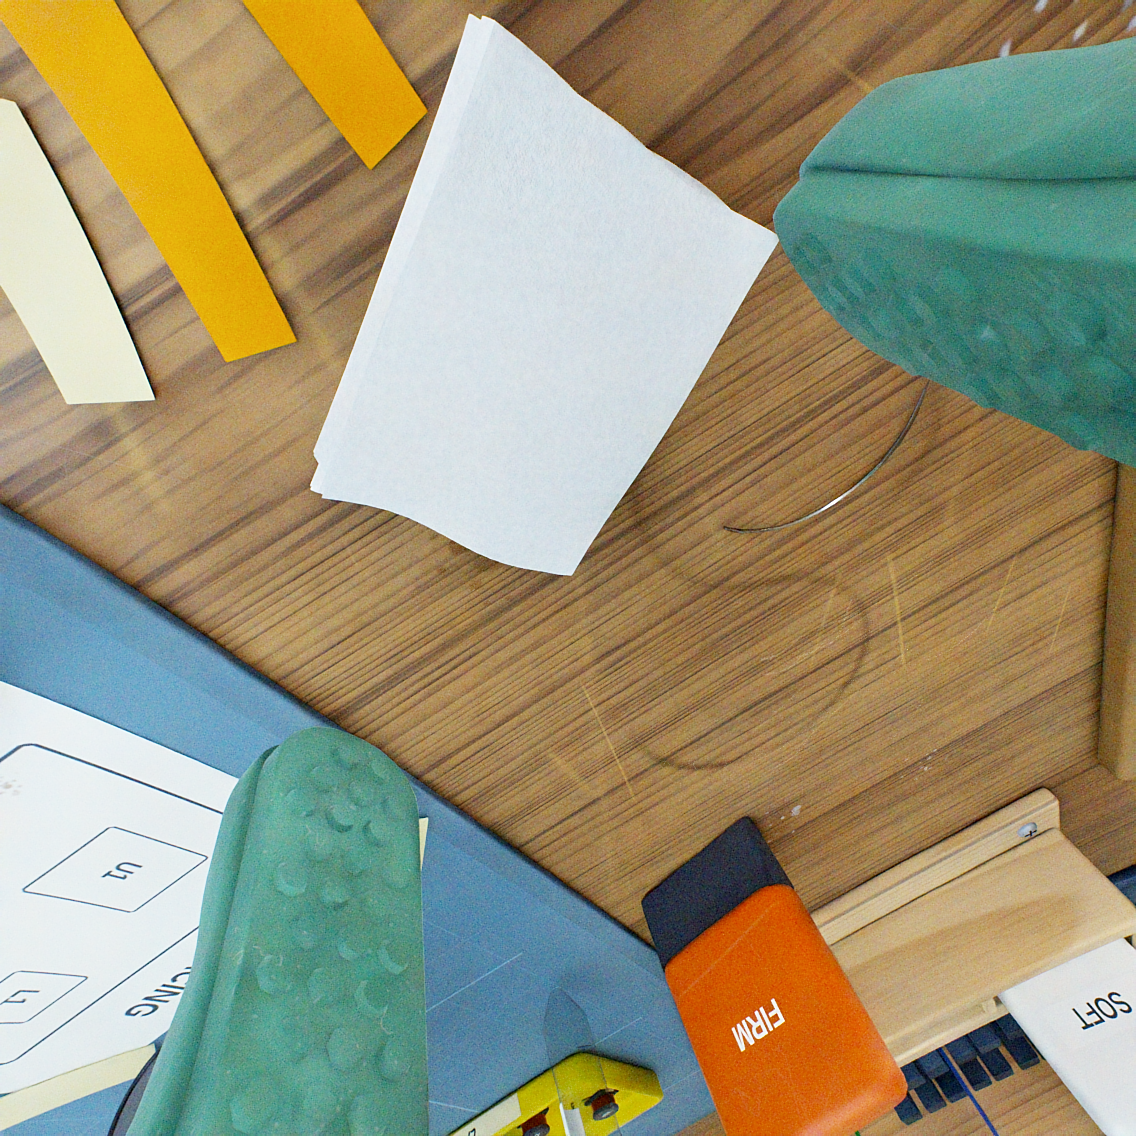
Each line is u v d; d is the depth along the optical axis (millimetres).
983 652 218
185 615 128
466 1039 267
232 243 96
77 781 139
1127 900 279
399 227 98
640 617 164
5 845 143
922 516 172
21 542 109
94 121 86
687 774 211
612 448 116
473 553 138
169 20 85
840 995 193
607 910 248
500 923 224
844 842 272
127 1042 197
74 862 152
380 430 103
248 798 70
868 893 297
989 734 252
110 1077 203
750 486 149
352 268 102
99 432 106
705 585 164
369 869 69
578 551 129
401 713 159
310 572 130
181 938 178
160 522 116
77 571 114
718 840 237
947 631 205
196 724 140
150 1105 51
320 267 101
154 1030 198
